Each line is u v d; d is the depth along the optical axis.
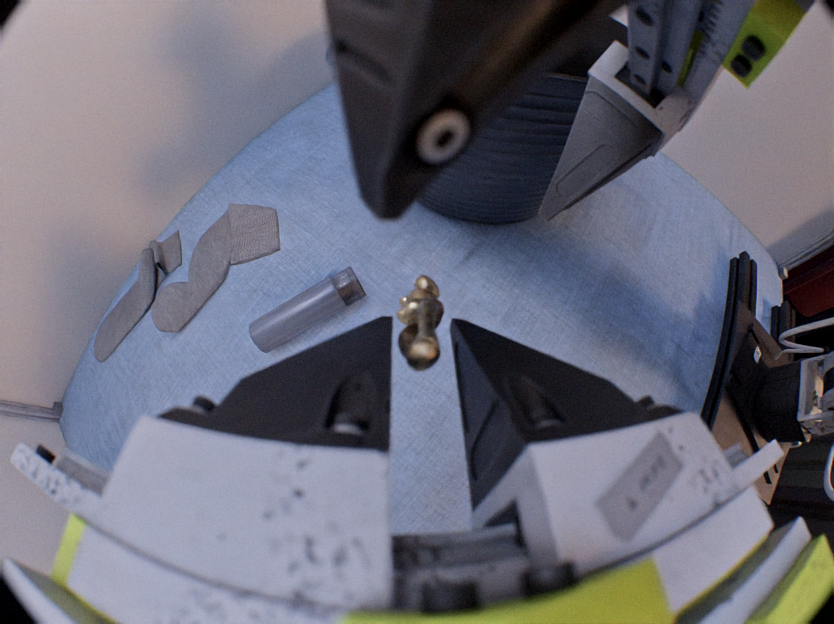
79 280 0.257
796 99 0.135
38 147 0.120
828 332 0.544
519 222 0.355
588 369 0.292
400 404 0.285
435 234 0.349
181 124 0.296
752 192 0.311
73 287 0.250
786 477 0.490
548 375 0.063
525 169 0.225
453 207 0.315
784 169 0.226
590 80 0.084
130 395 0.280
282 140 0.422
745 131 0.252
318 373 0.057
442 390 0.289
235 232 0.351
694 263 0.336
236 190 0.388
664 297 0.318
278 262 0.341
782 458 0.174
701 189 0.391
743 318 0.257
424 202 0.340
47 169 0.146
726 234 0.357
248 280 0.334
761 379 0.217
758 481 0.179
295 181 0.386
